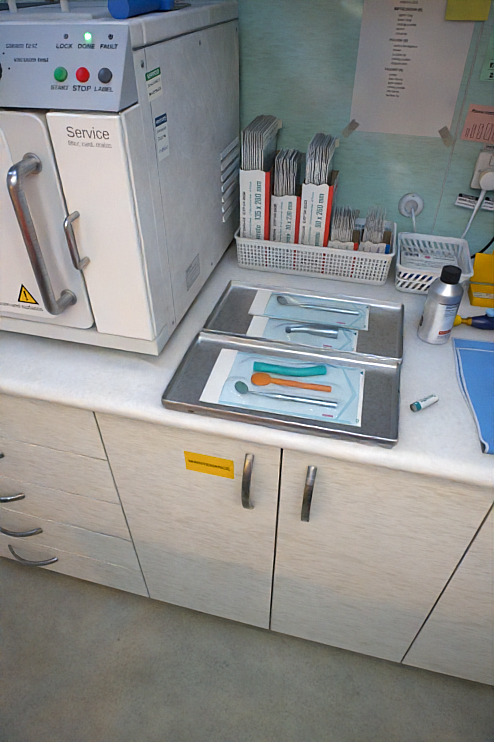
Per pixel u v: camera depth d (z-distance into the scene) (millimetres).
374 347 867
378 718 1182
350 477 767
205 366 827
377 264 1039
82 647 1310
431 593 926
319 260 1062
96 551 1185
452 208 1102
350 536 870
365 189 1125
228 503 901
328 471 771
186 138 783
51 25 577
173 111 717
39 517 1150
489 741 1141
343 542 888
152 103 648
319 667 1273
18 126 614
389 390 781
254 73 1028
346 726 1170
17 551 1320
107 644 1317
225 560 1046
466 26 885
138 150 633
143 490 947
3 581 1451
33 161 632
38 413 871
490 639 984
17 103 595
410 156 1055
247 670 1268
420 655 1109
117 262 708
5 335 912
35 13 613
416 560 867
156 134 675
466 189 1068
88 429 863
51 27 577
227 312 952
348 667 1272
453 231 1134
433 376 820
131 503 991
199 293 1023
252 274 1084
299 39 967
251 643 1320
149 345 812
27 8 698
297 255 1075
